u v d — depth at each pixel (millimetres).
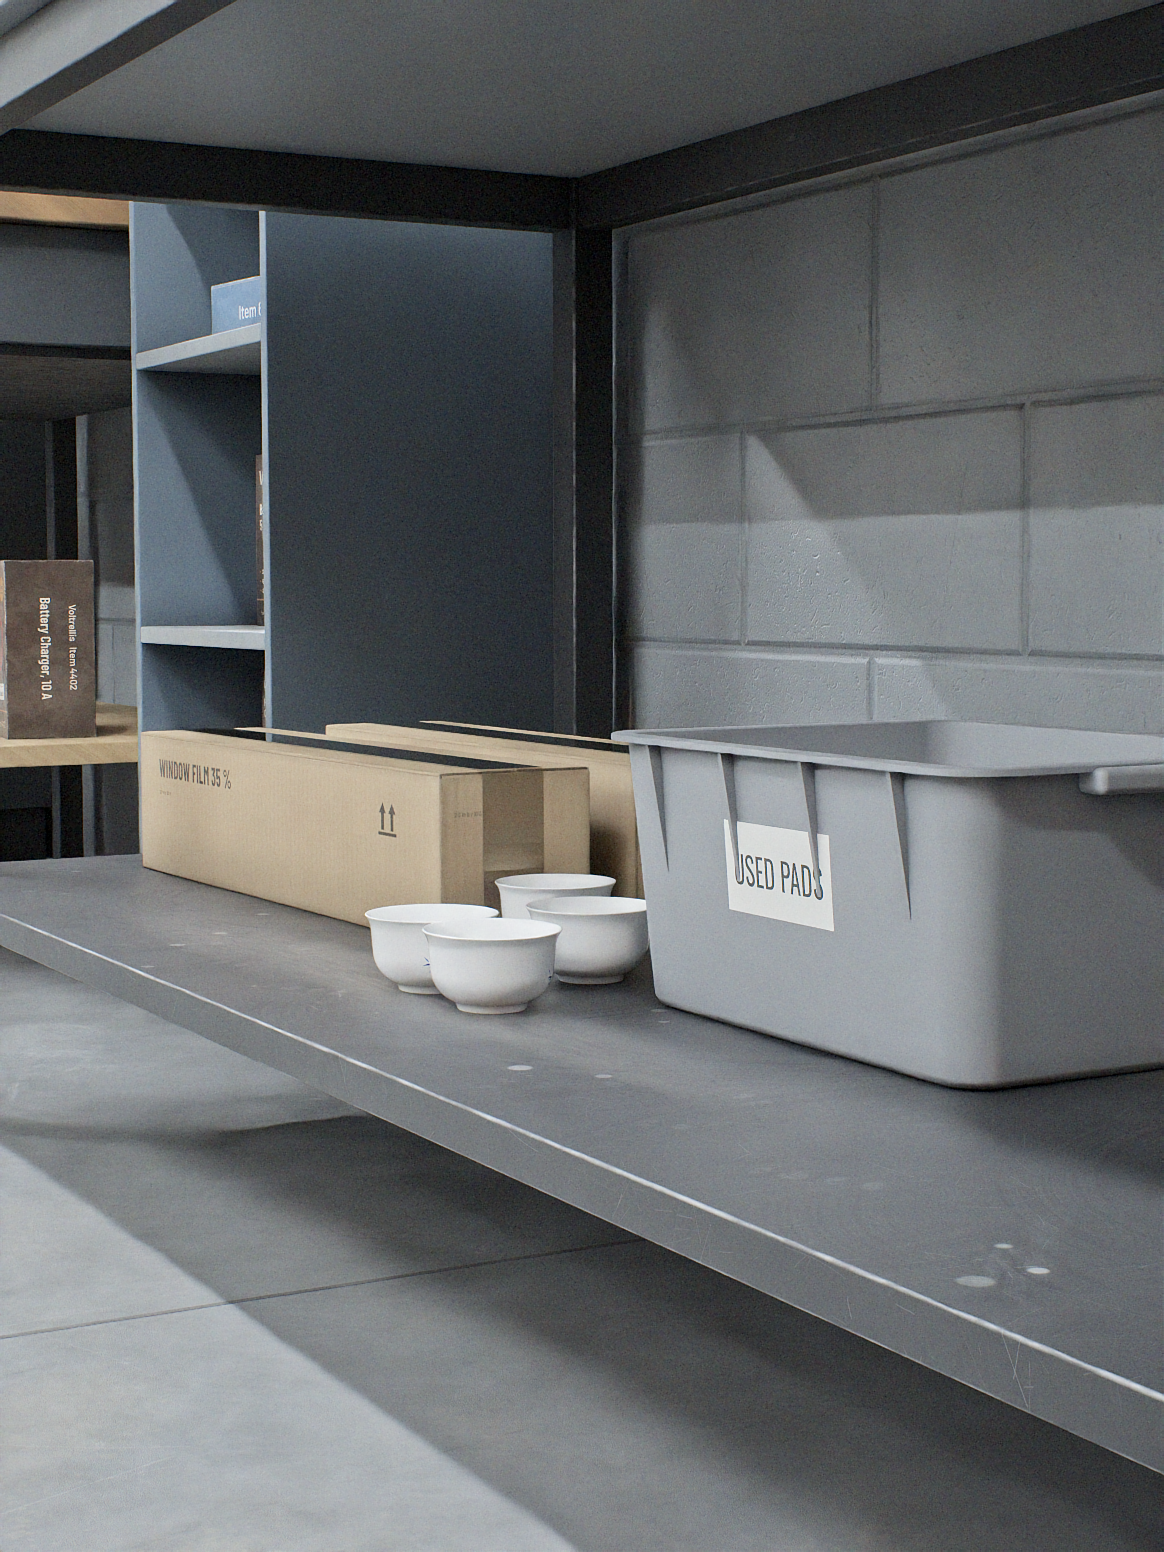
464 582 2497
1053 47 1774
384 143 2206
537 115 2076
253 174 2235
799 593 2198
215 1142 2064
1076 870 1198
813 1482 1282
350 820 1784
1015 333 1923
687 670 2371
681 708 2383
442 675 2492
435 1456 1321
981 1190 1003
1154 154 1779
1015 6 1688
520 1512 1242
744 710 2285
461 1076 1237
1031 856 1183
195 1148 2043
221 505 2771
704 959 1386
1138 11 1696
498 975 1398
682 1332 1538
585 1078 1231
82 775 4047
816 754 1250
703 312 2320
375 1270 1679
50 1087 2292
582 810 1722
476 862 1681
